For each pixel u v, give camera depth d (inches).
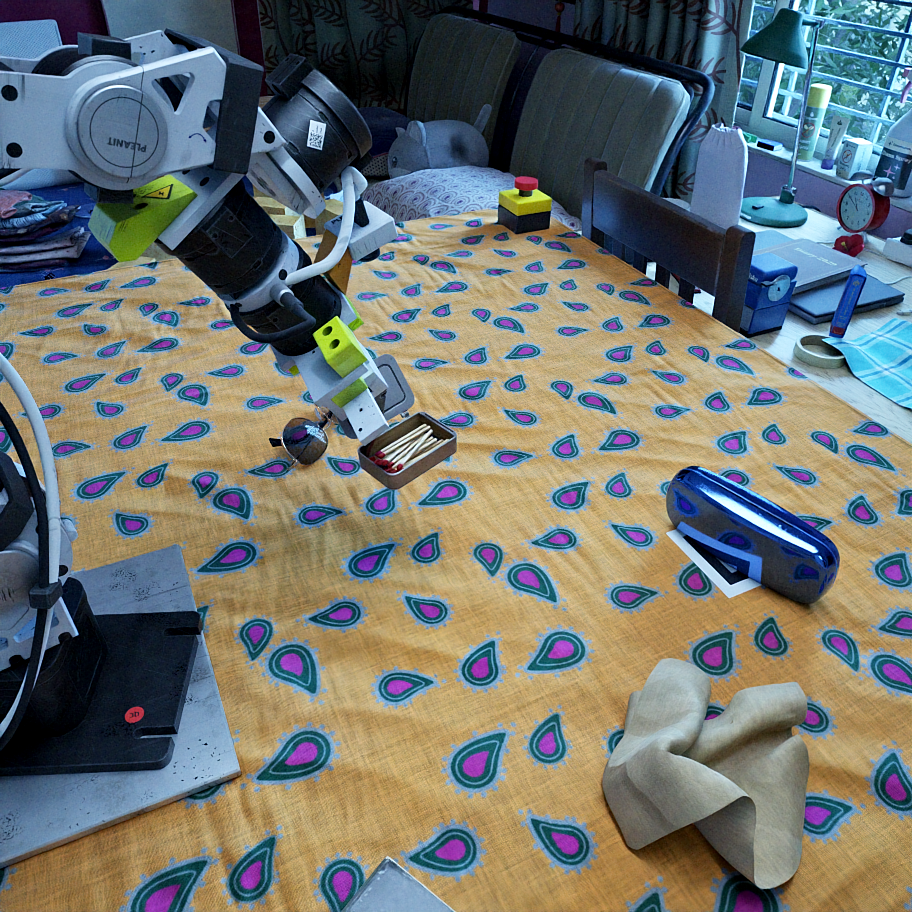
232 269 16.83
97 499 27.81
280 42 101.03
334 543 26.17
